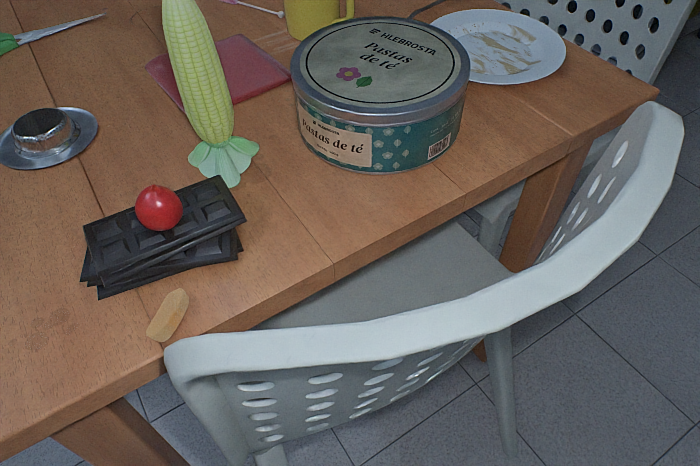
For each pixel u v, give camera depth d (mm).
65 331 413
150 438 576
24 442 373
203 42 423
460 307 288
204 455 1052
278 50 691
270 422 478
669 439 1053
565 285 297
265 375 347
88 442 481
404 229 483
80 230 484
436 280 789
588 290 1296
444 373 1158
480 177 520
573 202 577
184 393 320
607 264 308
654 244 1389
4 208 506
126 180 529
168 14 403
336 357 270
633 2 925
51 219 495
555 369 1159
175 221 422
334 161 528
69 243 474
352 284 793
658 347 1189
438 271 799
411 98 479
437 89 487
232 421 445
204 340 285
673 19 842
